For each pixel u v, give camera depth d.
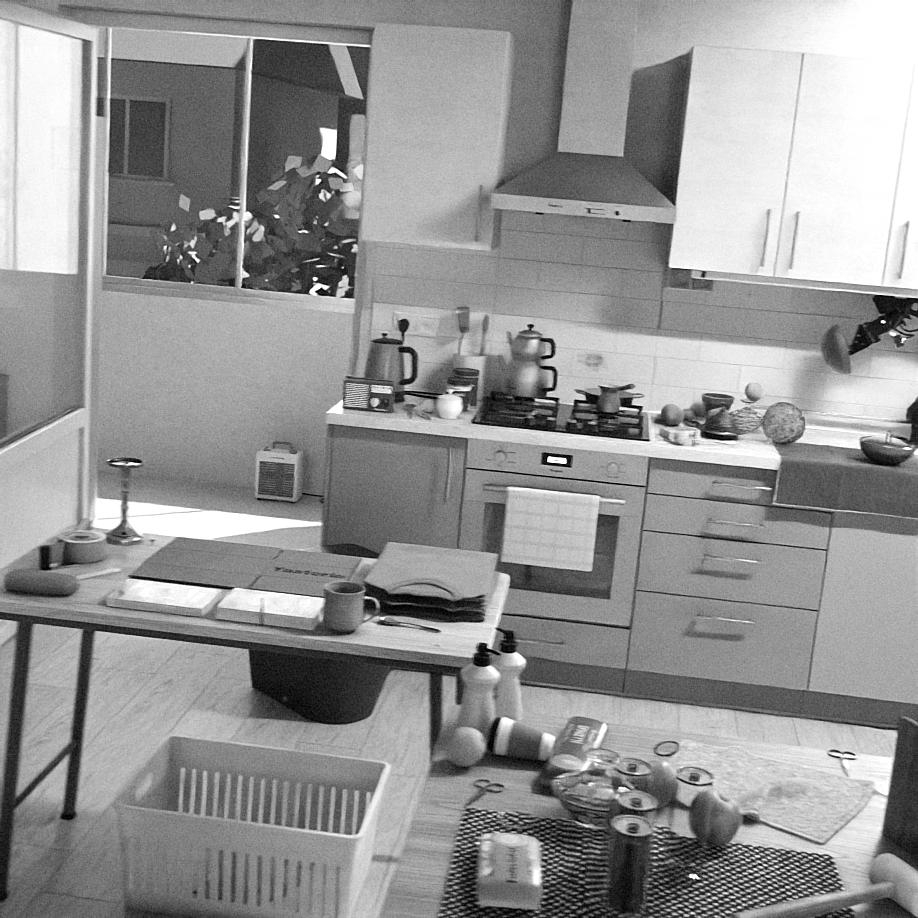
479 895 1.828
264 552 3.302
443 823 2.067
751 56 4.328
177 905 3.081
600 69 4.517
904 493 4.247
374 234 4.590
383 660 2.797
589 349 4.905
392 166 4.535
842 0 4.568
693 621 4.456
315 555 3.312
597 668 4.594
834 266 4.431
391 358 4.654
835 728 4.477
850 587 4.370
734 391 4.874
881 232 4.391
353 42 4.906
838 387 4.826
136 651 4.644
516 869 1.865
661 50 4.671
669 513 4.391
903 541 4.317
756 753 2.415
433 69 4.454
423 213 4.555
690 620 4.456
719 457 4.303
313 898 3.030
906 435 4.833
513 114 4.774
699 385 4.884
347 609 2.791
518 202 4.354
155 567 3.120
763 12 4.606
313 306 6.735
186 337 6.846
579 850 1.982
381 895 3.245
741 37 4.631
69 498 5.191
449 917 1.805
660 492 4.380
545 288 4.879
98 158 5.586
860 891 1.903
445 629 2.889
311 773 3.365
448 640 2.825
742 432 4.529
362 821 3.366
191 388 6.898
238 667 4.577
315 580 3.121
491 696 2.360
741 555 4.391
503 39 4.408
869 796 2.268
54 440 4.907
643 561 4.434
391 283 4.942
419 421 4.401
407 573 3.061
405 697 4.440
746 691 4.548
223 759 3.387
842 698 4.513
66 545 3.108
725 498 4.359
